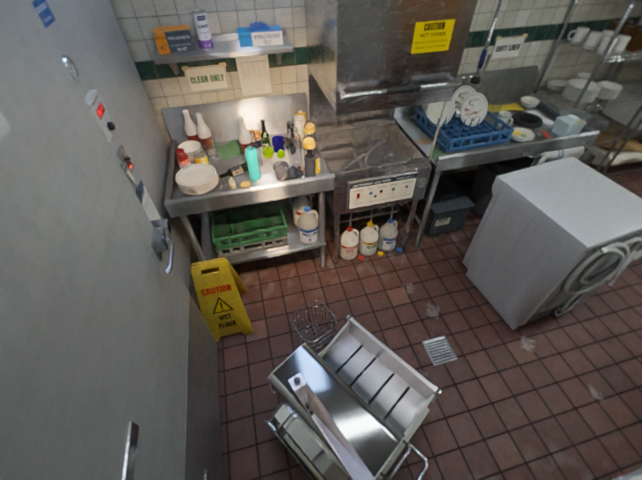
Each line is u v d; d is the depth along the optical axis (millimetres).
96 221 922
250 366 2085
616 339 2199
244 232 2321
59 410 638
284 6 1926
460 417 1876
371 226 2543
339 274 2588
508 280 2164
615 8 2481
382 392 1657
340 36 1448
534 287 1978
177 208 1817
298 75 2221
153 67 1969
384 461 1182
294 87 2271
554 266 1810
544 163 2282
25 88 727
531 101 2690
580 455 1746
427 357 2120
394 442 1223
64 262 743
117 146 1435
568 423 1852
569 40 2570
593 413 1887
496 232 2154
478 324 2281
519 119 2584
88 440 705
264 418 1877
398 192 2216
